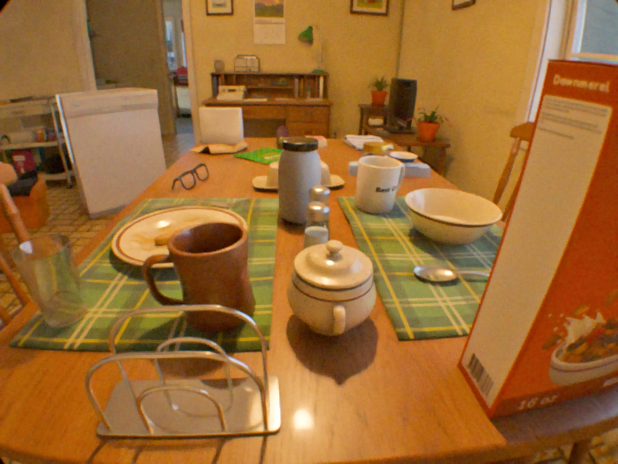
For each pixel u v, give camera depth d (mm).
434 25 2196
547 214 201
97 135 2100
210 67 2889
